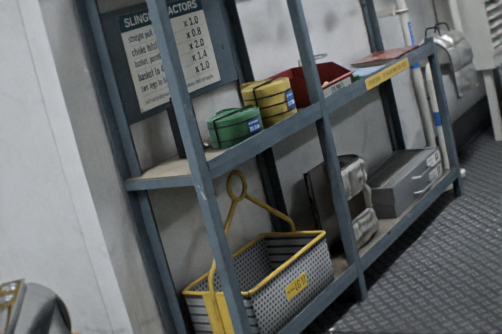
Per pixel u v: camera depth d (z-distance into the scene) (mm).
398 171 2509
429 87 2830
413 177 2450
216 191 1968
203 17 1955
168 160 1795
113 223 1681
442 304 1930
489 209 2486
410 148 2884
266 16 2199
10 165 1747
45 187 1705
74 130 1611
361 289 2067
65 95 1597
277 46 2231
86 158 1633
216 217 1608
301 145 2292
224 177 1998
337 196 2018
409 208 2407
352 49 2584
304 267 1884
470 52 2959
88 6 1639
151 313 1752
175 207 1843
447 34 2910
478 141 3302
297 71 2227
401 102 2852
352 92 2103
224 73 2011
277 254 2066
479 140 3313
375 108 2682
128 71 1735
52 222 1728
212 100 1981
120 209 1701
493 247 2184
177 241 1840
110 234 1672
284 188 2207
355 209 2308
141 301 1730
